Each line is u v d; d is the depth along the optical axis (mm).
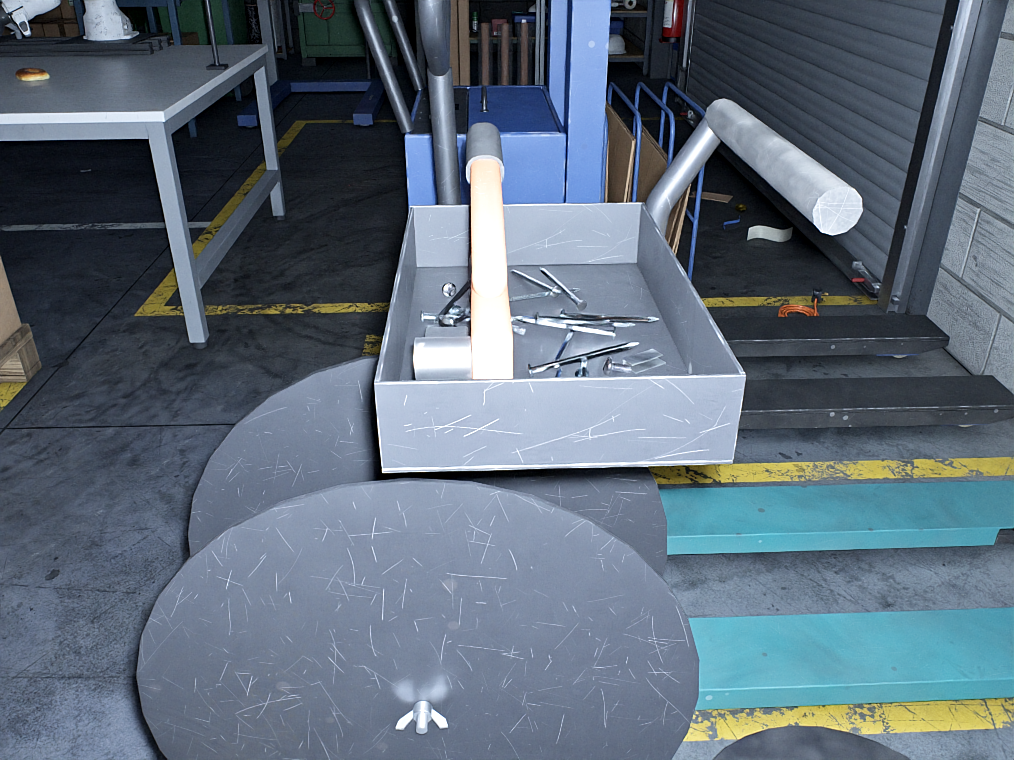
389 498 635
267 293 2961
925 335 2465
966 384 2209
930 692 1372
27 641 1545
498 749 782
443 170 1177
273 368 2475
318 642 706
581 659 728
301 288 3000
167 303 2887
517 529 655
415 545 659
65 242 3426
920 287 2715
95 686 1456
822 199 486
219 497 860
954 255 2515
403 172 4333
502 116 1882
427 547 660
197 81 2624
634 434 477
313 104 5875
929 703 1423
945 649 1419
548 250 751
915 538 1707
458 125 1803
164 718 745
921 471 2017
